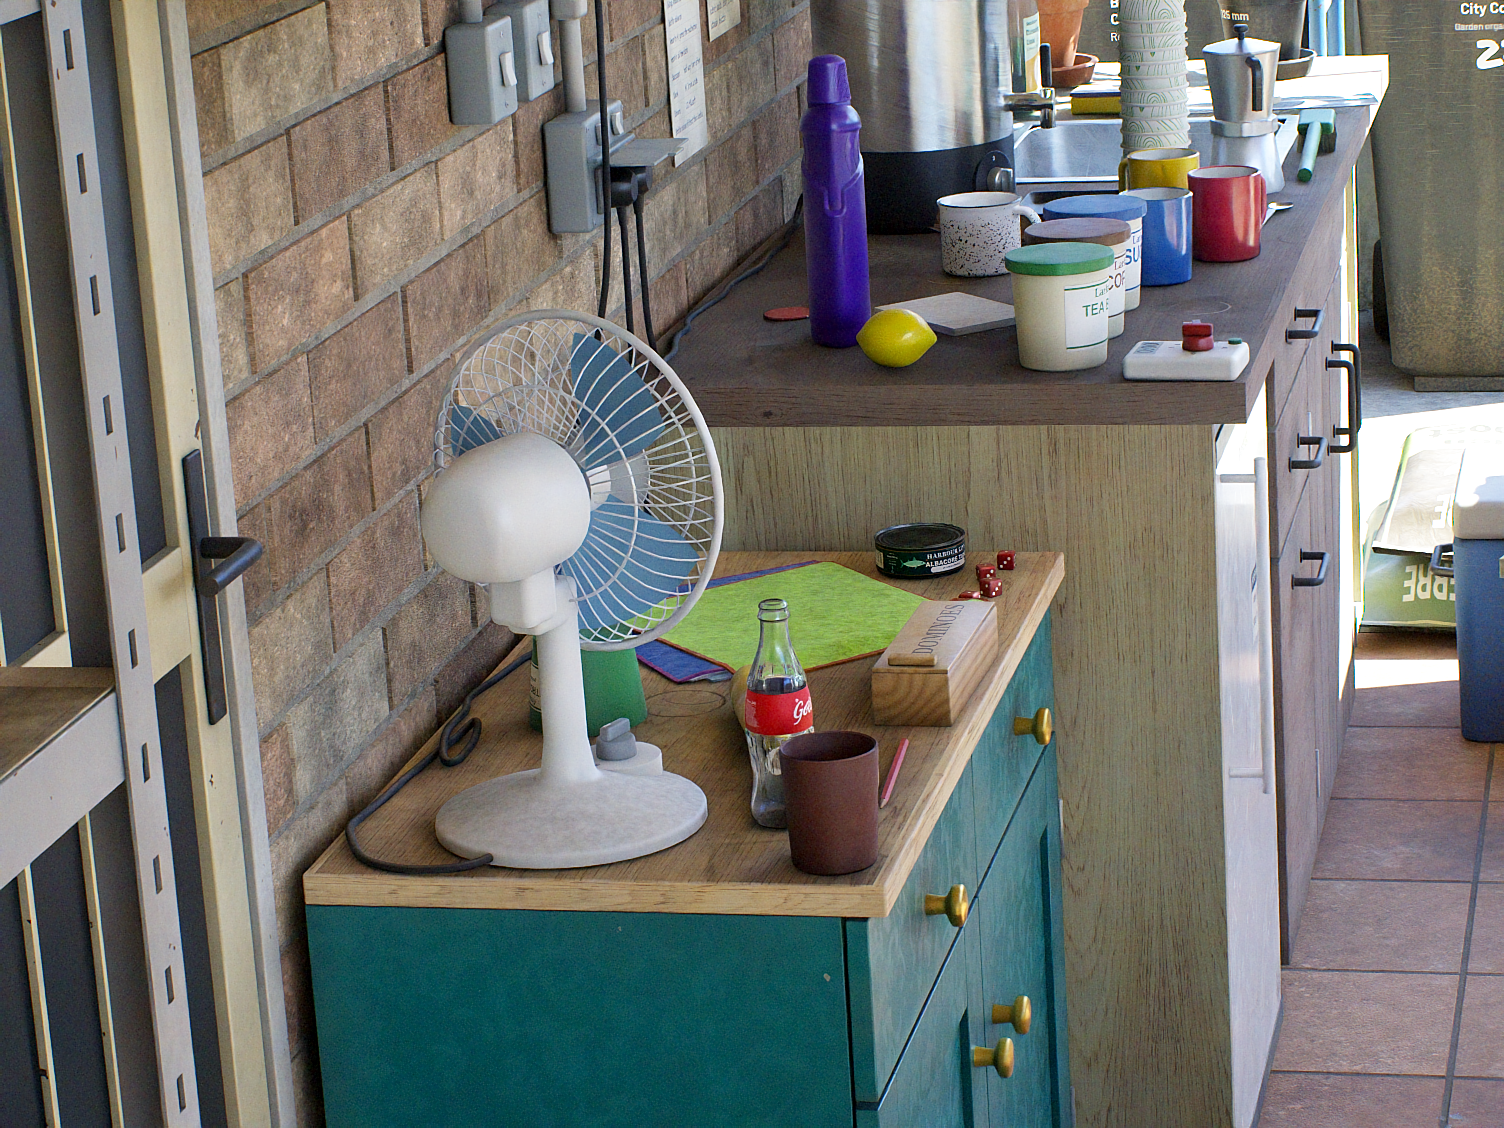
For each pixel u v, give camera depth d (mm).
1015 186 4542
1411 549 5795
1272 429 4271
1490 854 4971
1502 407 7231
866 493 3771
